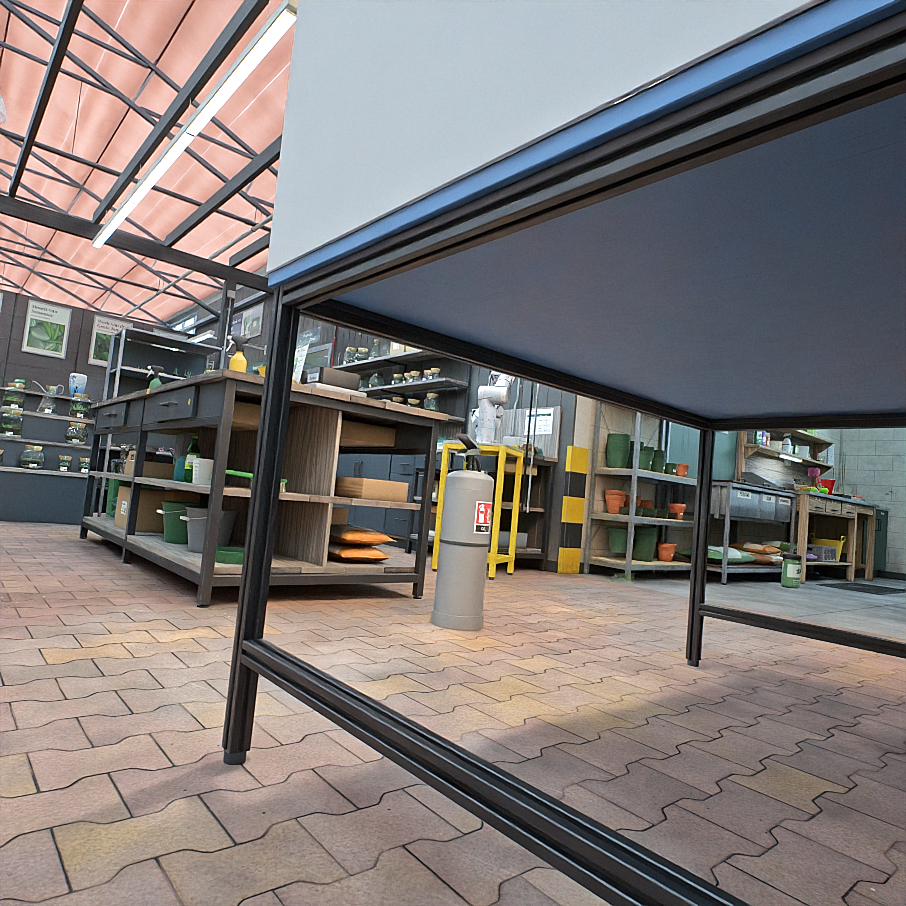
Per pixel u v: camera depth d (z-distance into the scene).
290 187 1.144
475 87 0.761
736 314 1.092
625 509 4.841
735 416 2.120
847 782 1.281
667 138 0.574
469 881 0.829
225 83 3.086
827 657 2.552
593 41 0.624
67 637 1.804
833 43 0.464
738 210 0.730
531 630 2.536
